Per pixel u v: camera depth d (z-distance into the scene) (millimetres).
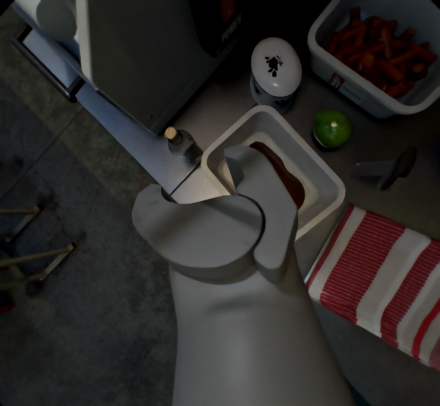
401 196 292
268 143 318
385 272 284
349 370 298
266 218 79
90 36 172
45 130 1401
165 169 344
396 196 293
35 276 1294
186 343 68
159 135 347
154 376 1262
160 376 1256
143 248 1286
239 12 235
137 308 1286
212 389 53
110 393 1301
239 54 329
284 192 87
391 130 295
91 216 1343
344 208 302
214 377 55
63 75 375
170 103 303
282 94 270
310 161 269
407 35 268
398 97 293
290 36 318
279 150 314
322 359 59
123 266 1304
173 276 87
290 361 55
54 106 1394
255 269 77
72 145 1371
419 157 290
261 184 96
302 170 302
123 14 178
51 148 1393
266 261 65
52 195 1387
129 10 179
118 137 358
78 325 1342
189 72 283
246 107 326
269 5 309
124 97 235
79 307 1344
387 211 294
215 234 82
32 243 1402
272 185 93
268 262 65
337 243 289
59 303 1365
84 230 1349
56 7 176
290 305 68
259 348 57
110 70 202
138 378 1276
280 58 264
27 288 1401
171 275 88
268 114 273
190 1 207
